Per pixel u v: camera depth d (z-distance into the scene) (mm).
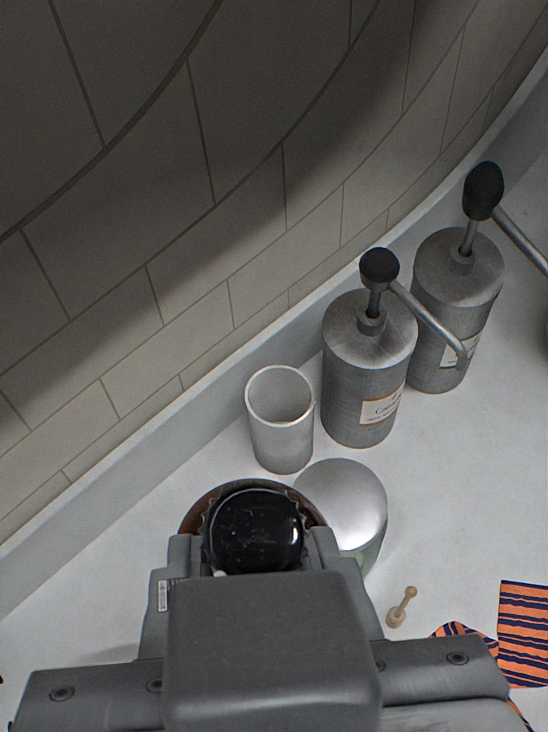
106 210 404
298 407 667
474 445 719
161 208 430
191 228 459
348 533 571
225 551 150
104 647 657
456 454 716
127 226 421
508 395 732
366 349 562
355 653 88
